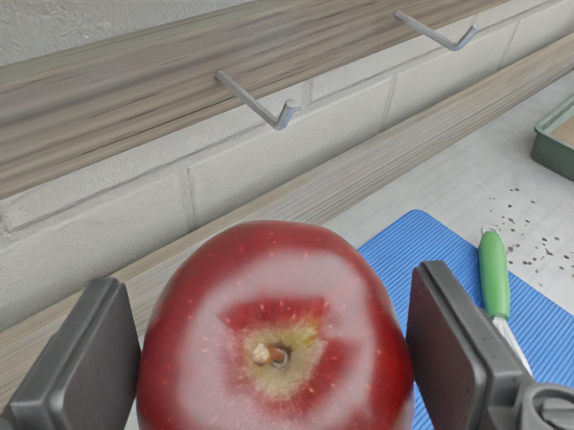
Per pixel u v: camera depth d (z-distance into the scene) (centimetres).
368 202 57.4
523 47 76.3
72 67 21.1
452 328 8.6
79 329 8.8
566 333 45.2
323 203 50.8
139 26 29.7
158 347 10.1
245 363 10.2
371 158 52.0
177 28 24.4
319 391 9.7
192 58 25.2
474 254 51.8
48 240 35.3
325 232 11.6
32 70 20.5
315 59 32.0
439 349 9.4
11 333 32.7
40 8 25.3
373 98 54.4
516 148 67.5
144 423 9.9
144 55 23.1
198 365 9.6
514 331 45.0
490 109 68.5
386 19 34.6
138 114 25.0
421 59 56.3
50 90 21.0
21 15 24.9
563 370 42.4
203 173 42.5
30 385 7.5
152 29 24.1
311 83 45.0
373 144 51.2
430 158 64.5
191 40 24.4
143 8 29.2
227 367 9.8
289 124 46.6
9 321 37.6
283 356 10.8
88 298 9.7
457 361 8.4
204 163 41.7
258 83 29.7
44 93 20.9
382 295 11.4
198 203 44.6
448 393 9.0
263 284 10.0
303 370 10.3
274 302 10.1
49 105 21.4
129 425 37.2
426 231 53.9
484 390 7.7
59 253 36.8
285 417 9.5
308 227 11.6
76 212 35.4
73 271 39.0
